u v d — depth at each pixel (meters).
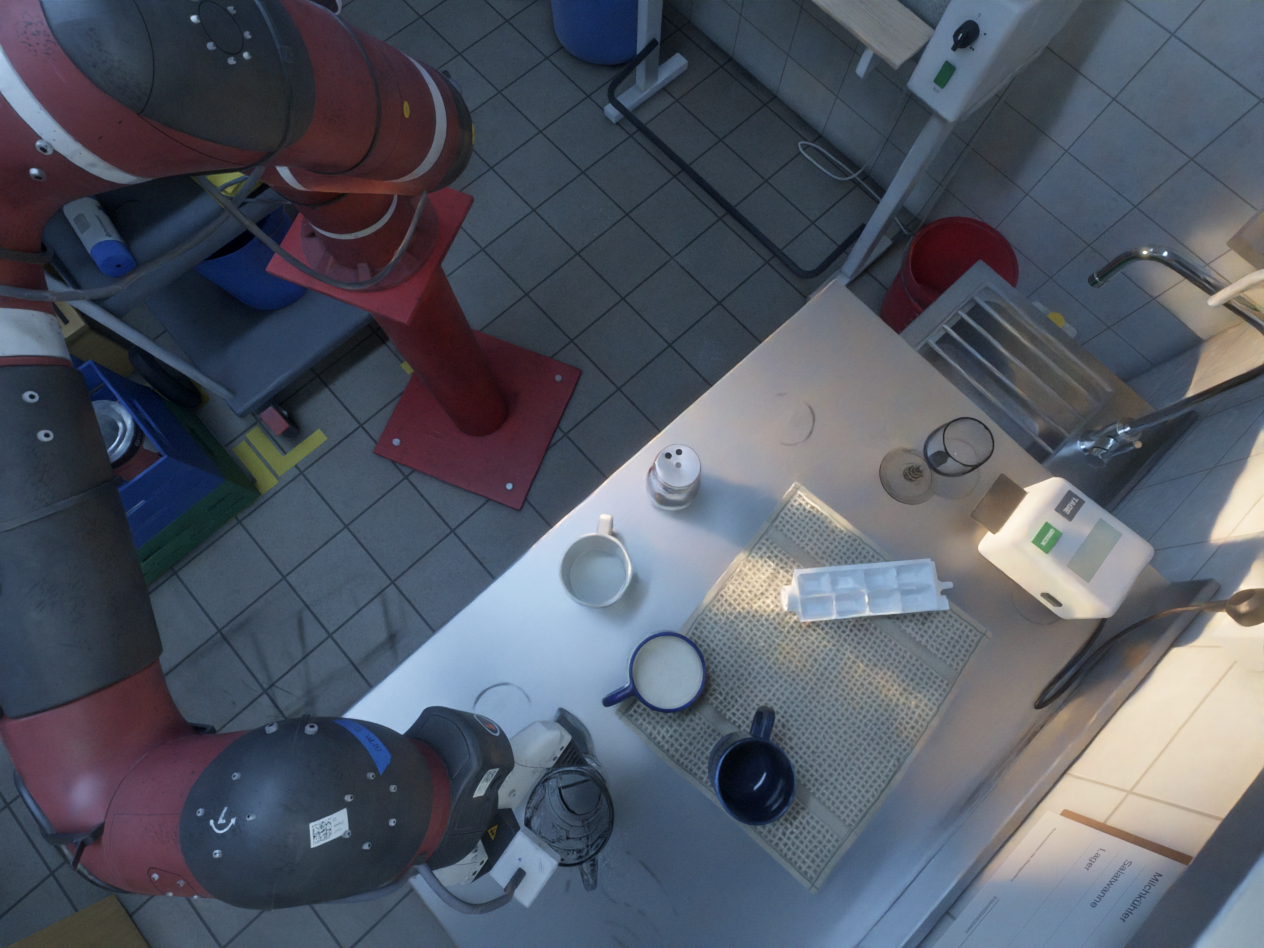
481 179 1.991
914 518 0.840
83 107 0.296
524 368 1.833
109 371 1.458
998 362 1.455
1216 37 1.180
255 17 0.339
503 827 0.476
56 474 0.352
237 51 0.325
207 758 0.353
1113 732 0.710
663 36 2.133
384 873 0.361
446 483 1.762
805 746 0.769
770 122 2.060
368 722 0.392
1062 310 1.816
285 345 1.635
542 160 2.011
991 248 1.704
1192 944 0.234
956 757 0.772
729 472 0.851
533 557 0.820
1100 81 1.367
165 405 1.612
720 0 1.993
